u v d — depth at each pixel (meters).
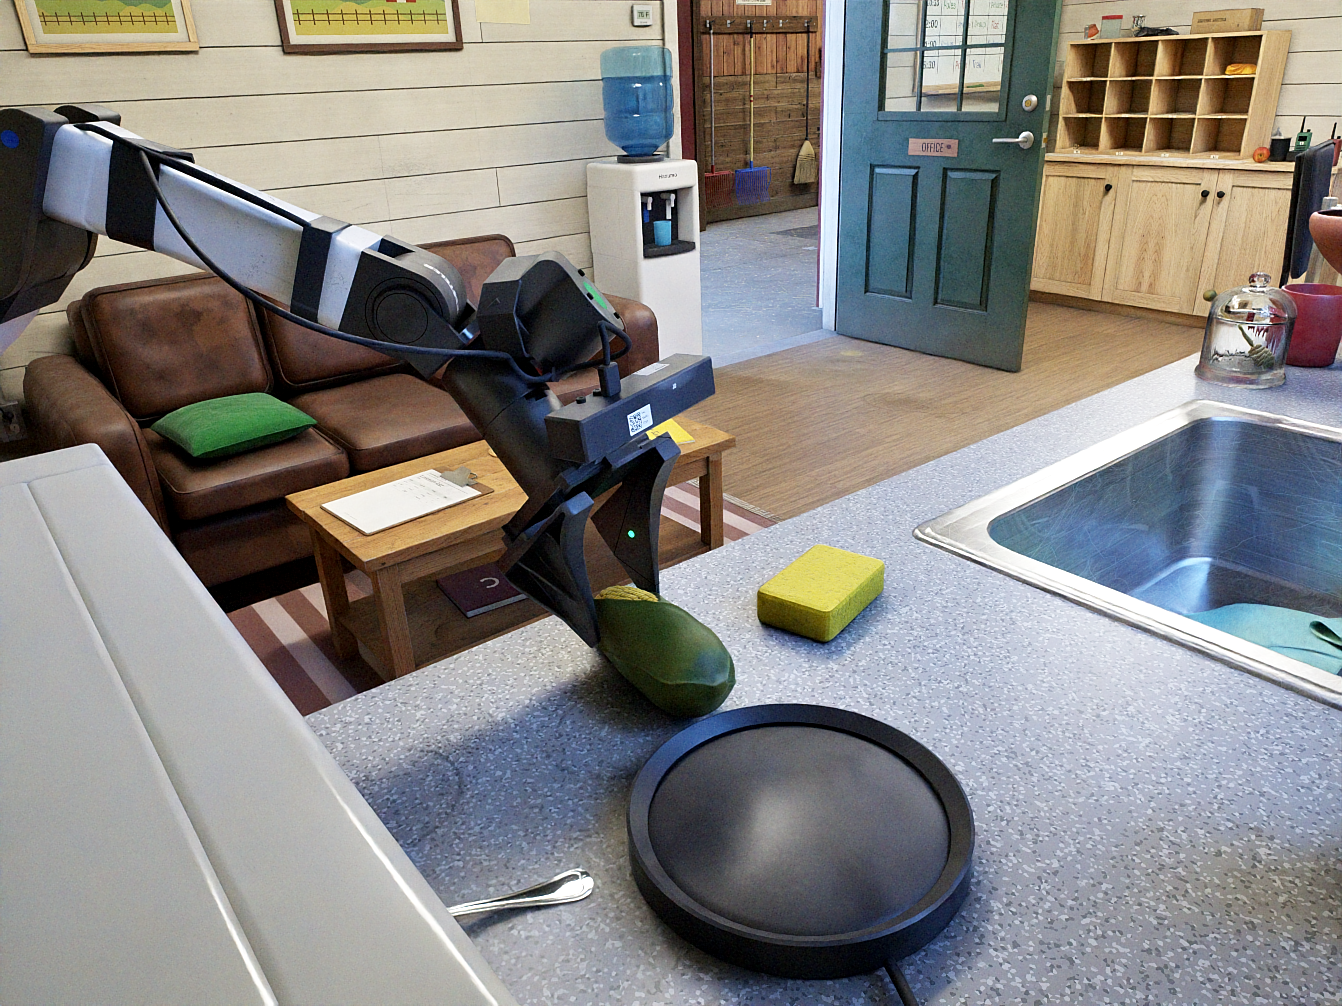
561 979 0.441
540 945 0.459
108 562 0.242
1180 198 4.758
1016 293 4.183
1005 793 0.542
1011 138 3.933
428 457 2.399
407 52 3.262
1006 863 0.495
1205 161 4.613
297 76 3.073
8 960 0.131
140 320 2.713
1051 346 4.697
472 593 2.329
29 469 0.311
